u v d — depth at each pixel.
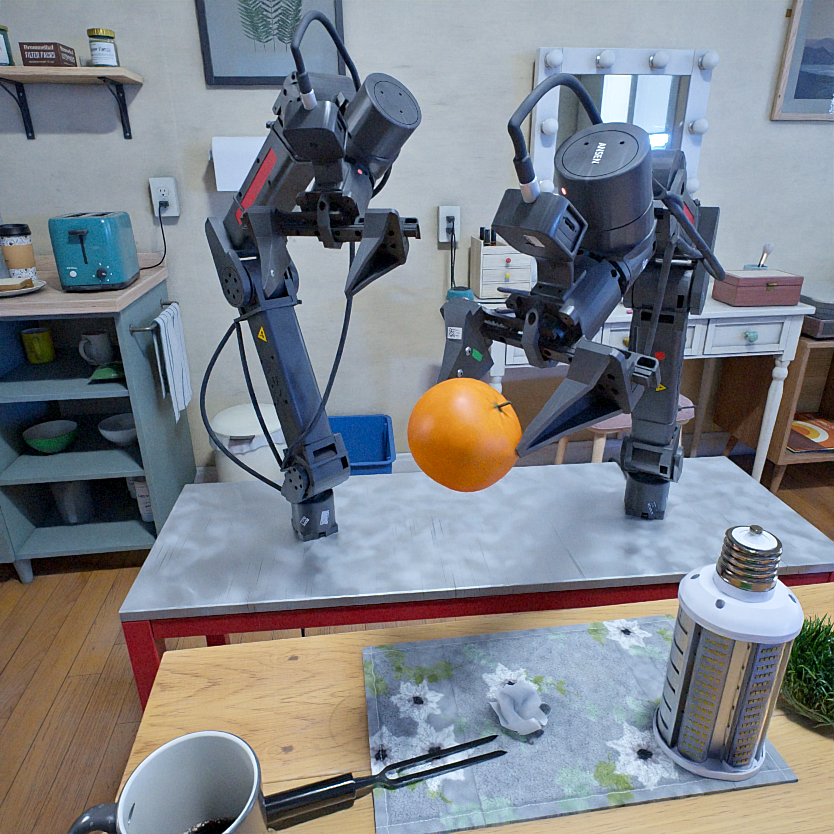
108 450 1.879
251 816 0.344
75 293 1.599
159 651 0.769
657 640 0.593
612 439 2.528
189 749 0.388
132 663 0.759
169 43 1.809
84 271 1.585
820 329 1.987
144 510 1.933
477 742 0.487
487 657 0.575
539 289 0.429
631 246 0.430
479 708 0.521
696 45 2.011
